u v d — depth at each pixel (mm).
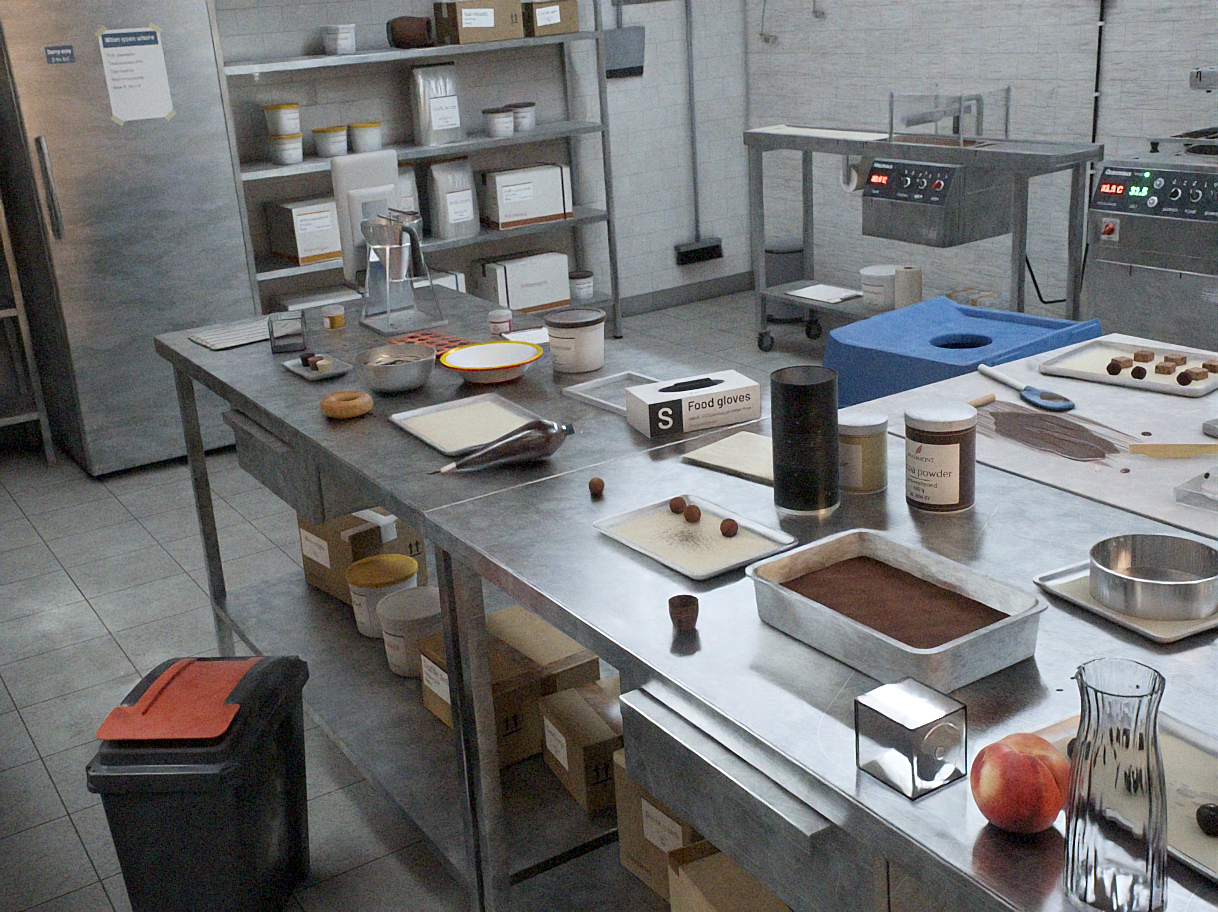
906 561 1829
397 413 2740
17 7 4889
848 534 1878
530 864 2555
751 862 1627
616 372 2954
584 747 2647
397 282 3470
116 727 2522
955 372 3044
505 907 2447
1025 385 2607
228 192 5374
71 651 4027
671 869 2228
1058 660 1654
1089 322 3211
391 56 6005
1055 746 1476
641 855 2460
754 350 6516
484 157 6712
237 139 6099
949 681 1588
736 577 1932
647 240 7292
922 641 1651
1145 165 4610
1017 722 1532
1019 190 4984
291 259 6059
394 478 2424
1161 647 1669
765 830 1586
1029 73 5832
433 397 2878
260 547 4657
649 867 2446
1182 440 2315
